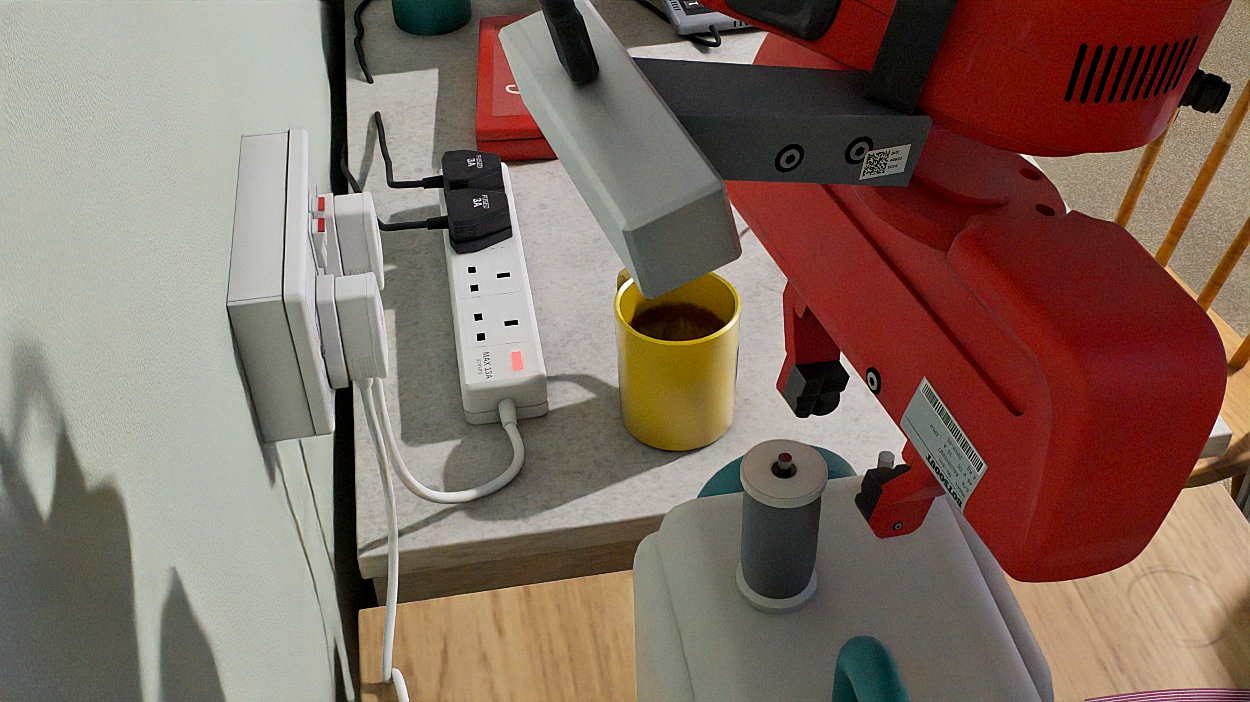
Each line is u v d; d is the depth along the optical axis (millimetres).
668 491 882
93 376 376
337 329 639
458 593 898
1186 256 2271
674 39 1342
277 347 615
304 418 644
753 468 422
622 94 323
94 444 369
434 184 1067
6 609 289
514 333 950
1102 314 332
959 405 371
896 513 426
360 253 698
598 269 1063
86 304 379
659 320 927
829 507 482
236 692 513
